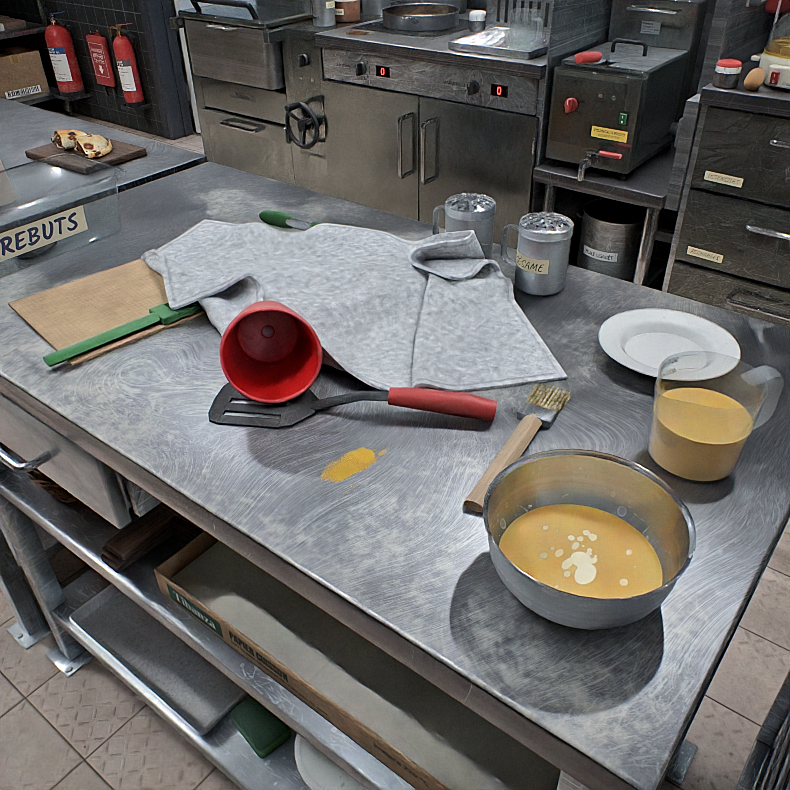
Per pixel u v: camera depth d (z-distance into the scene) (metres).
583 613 0.523
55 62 4.698
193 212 1.272
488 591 0.603
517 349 0.893
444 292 0.956
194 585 1.049
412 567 0.625
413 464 0.732
